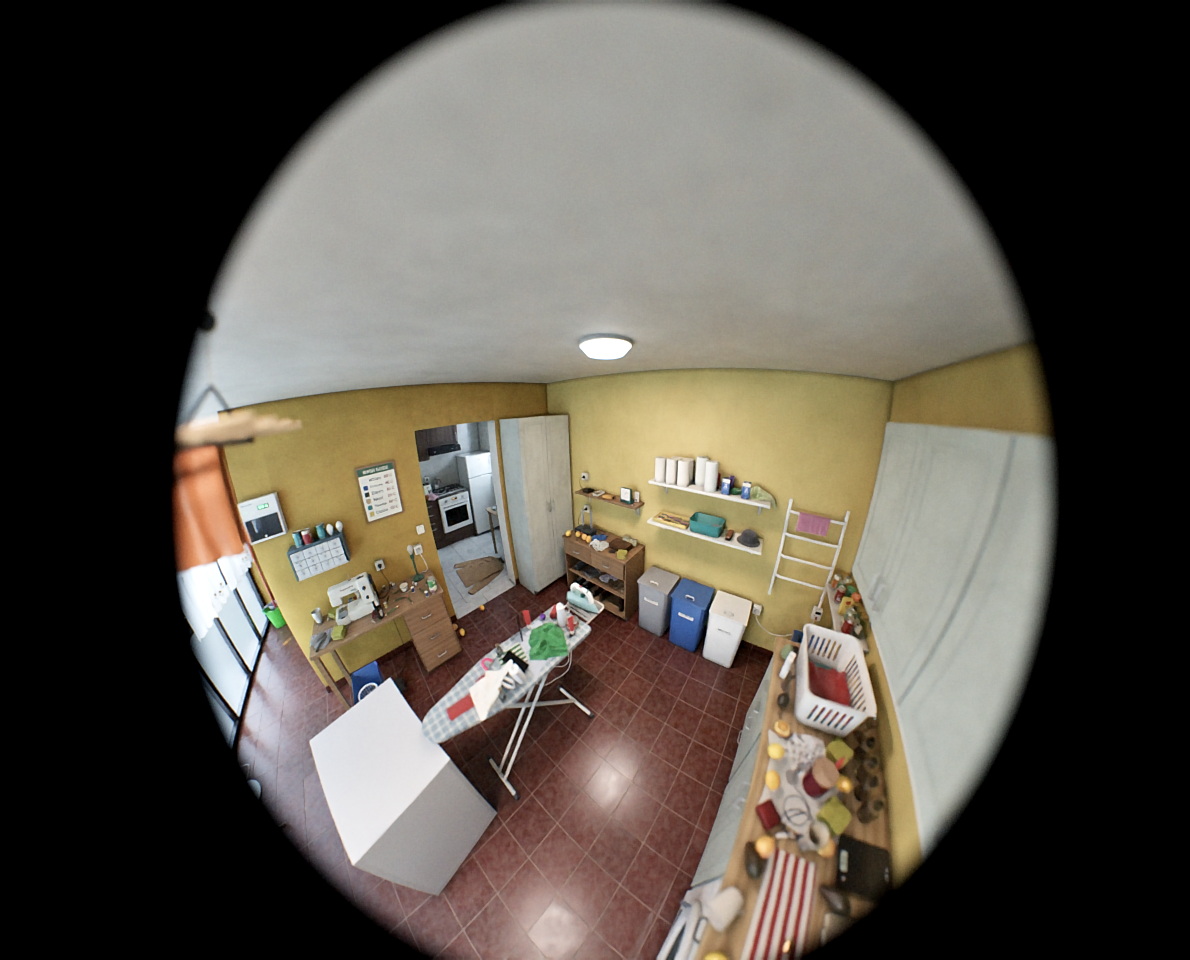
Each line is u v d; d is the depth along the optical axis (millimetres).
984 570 235
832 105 97
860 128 104
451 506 4015
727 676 2009
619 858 863
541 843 910
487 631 2502
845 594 1391
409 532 2066
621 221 368
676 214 340
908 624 462
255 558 1632
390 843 444
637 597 2893
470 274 489
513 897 633
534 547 2950
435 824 646
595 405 2805
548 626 1494
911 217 170
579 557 2914
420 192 219
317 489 1322
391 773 640
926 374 755
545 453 2876
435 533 3900
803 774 638
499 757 1358
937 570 388
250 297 204
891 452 742
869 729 691
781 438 1741
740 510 2079
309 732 987
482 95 121
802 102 108
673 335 1134
